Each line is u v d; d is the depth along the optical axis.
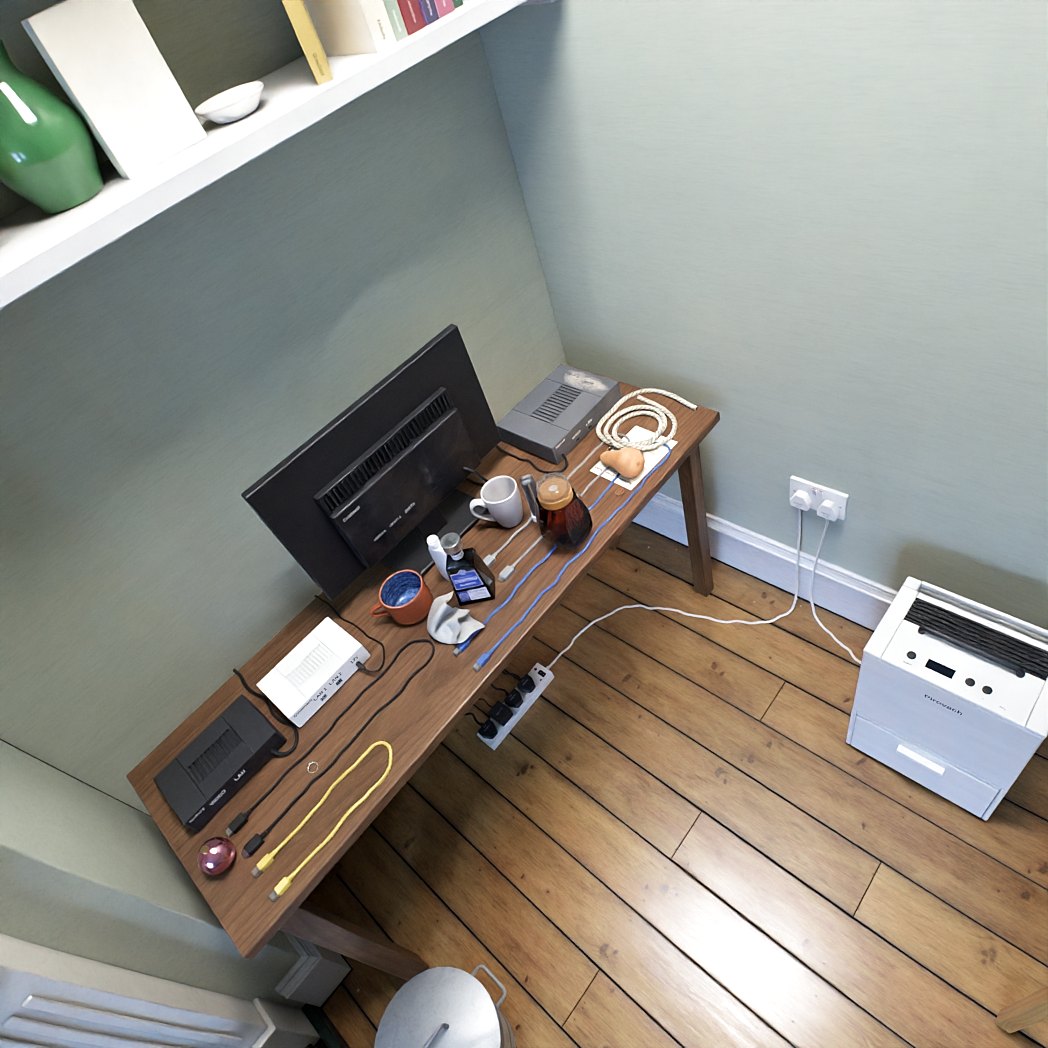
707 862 1.647
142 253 1.117
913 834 1.579
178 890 1.308
